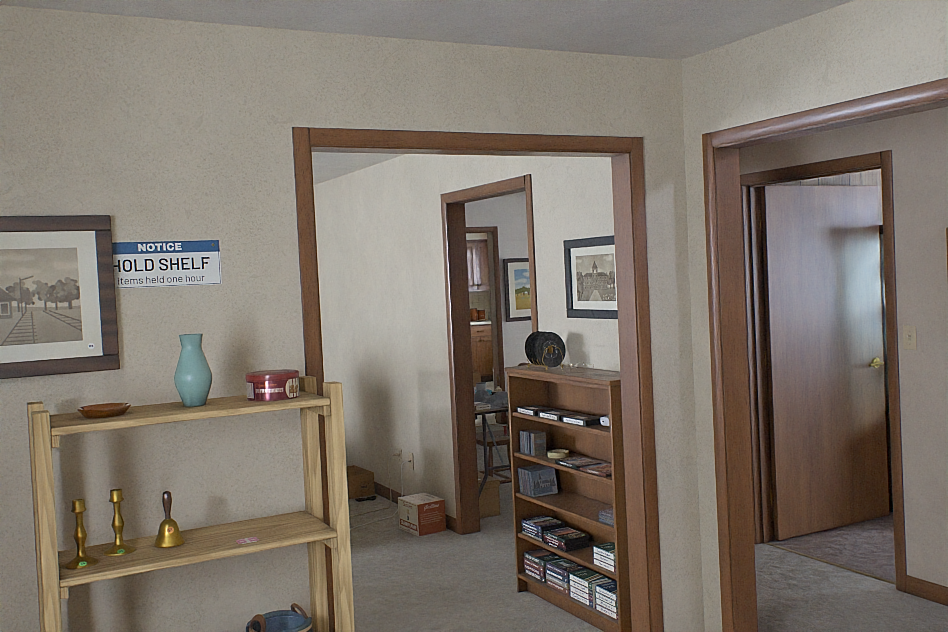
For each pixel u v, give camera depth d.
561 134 3.611
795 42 3.343
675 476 3.879
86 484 2.849
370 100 3.253
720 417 3.776
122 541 2.620
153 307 2.932
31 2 2.724
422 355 6.314
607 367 4.453
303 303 3.138
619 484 4.030
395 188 6.549
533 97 3.553
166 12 2.872
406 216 6.411
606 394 4.435
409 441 6.593
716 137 3.699
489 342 14.243
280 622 2.913
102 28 2.859
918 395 4.456
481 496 6.303
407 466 6.651
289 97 3.123
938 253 4.321
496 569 5.206
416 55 3.331
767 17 3.272
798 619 4.290
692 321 3.905
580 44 3.518
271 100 3.095
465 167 5.607
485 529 6.034
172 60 2.952
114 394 2.882
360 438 7.454
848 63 3.151
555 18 3.141
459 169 5.677
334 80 3.194
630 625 4.062
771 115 3.460
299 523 2.826
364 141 3.233
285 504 3.129
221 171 3.023
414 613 4.588
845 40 3.156
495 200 10.162
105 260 2.834
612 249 4.327
